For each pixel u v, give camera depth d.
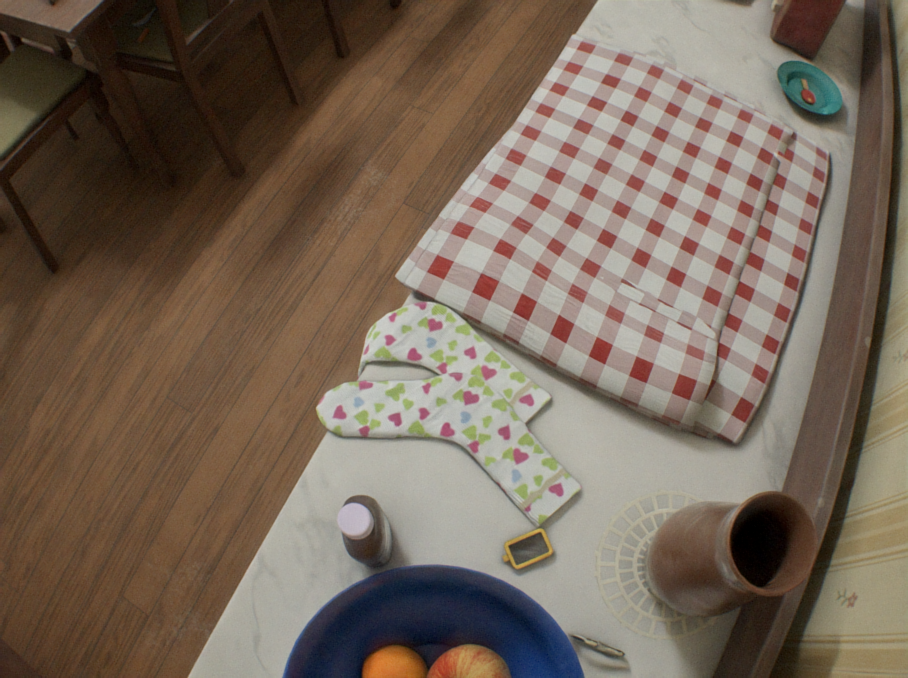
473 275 0.713
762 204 0.792
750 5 1.004
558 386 0.691
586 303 0.701
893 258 0.699
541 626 0.522
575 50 0.892
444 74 2.093
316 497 0.630
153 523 1.443
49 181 1.872
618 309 0.705
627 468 0.655
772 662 0.491
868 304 0.636
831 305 0.736
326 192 1.869
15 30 1.280
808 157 0.824
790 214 0.792
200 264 1.754
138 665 1.288
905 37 0.885
